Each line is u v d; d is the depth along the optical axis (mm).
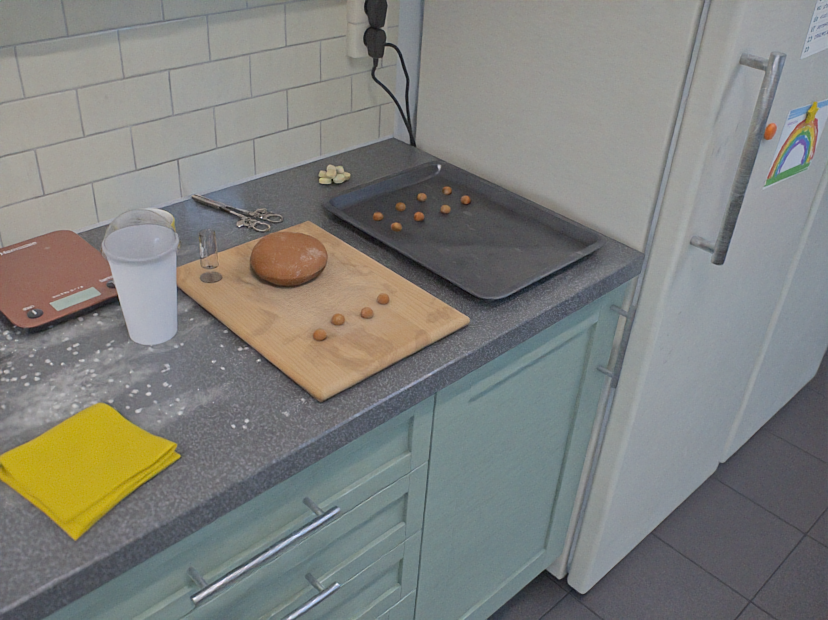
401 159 1582
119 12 1167
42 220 1224
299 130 1499
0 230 1185
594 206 1399
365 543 1155
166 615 901
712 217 1350
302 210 1378
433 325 1085
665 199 1293
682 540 1998
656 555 1955
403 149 1624
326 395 963
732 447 2161
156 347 1039
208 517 847
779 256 1709
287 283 1129
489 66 1460
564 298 1195
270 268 1121
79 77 1168
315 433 923
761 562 1953
